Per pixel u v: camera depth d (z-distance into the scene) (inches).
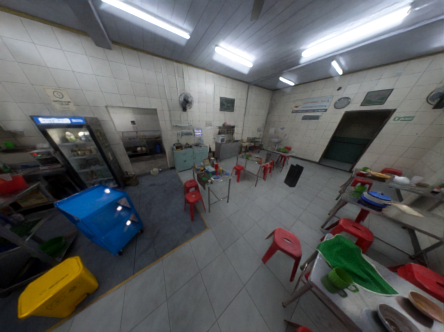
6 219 46.60
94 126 81.88
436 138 96.39
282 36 73.78
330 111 147.51
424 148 101.66
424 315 22.63
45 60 68.51
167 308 39.40
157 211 80.73
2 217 45.78
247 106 181.20
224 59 102.66
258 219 75.19
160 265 50.95
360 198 56.80
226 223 71.99
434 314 22.42
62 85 75.44
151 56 94.87
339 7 54.54
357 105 127.82
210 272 48.81
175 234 64.74
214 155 173.84
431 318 21.71
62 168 77.76
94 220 53.14
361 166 135.84
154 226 69.42
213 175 78.53
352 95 129.19
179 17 60.88
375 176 77.00
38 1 53.53
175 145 126.81
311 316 38.12
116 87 90.23
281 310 39.27
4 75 63.28
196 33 72.05
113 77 87.22
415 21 61.66
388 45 81.57
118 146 106.18
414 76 98.13
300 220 74.78
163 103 113.54
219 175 78.64
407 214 47.31
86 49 75.28
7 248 37.60
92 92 84.11
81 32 71.41
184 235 64.24
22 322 36.38
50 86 73.03
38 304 30.51
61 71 73.16
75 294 37.72
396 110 108.75
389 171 112.30
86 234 55.54
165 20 62.41
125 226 64.08
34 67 67.39
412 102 101.44
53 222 71.31
